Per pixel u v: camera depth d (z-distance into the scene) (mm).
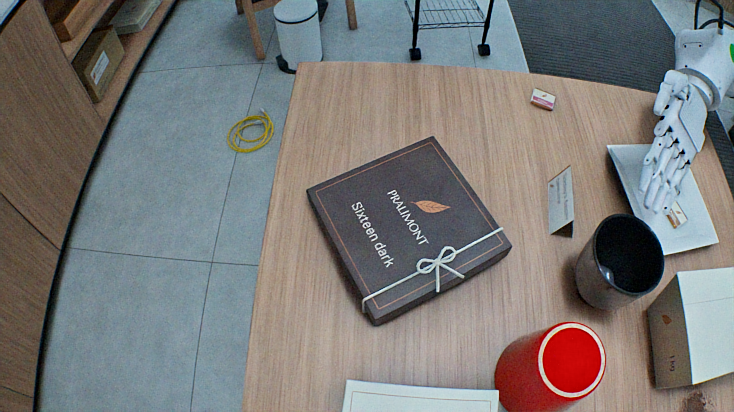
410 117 579
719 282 366
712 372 317
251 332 436
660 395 390
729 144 1635
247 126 1601
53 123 1162
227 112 1644
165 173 1501
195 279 1302
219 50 1840
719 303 354
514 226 500
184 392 1122
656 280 370
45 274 1144
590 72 1801
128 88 1741
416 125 572
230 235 1381
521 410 372
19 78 933
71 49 1229
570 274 469
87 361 1137
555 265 475
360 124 572
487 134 567
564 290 460
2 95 862
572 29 1965
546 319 444
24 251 1031
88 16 1327
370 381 413
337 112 582
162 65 1807
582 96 611
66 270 1294
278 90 1699
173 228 1390
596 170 542
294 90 604
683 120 419
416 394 373
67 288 1260
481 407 365
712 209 514
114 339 1185
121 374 1130
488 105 593
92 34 1540
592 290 400
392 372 418
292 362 421
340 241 445
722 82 404
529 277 468
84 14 1295
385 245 443
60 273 1286
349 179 481
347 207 464
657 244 389
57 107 1173
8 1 797
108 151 1559
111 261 1321
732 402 369
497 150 554
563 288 461
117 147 1568
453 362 423
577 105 600
